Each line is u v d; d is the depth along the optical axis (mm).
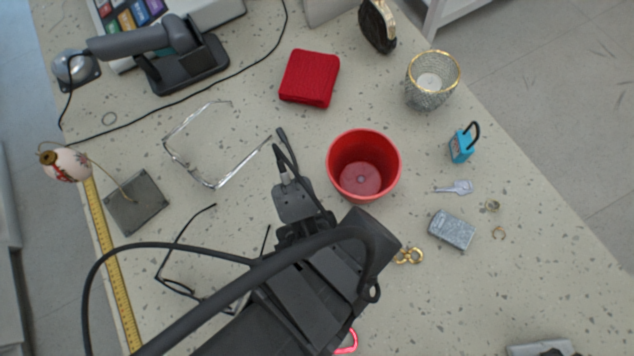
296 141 552
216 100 594
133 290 493
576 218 469
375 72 583
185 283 489
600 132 1428
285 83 554
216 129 574
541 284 445
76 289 1409
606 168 1374
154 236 518
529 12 1674
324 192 517
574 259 452
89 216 540
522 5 1692
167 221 525
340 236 115
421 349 432
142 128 589
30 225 1531
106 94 622
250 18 652
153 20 601
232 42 636
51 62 662
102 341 1328
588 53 1564
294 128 560
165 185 547
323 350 219
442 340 433
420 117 545
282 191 341
